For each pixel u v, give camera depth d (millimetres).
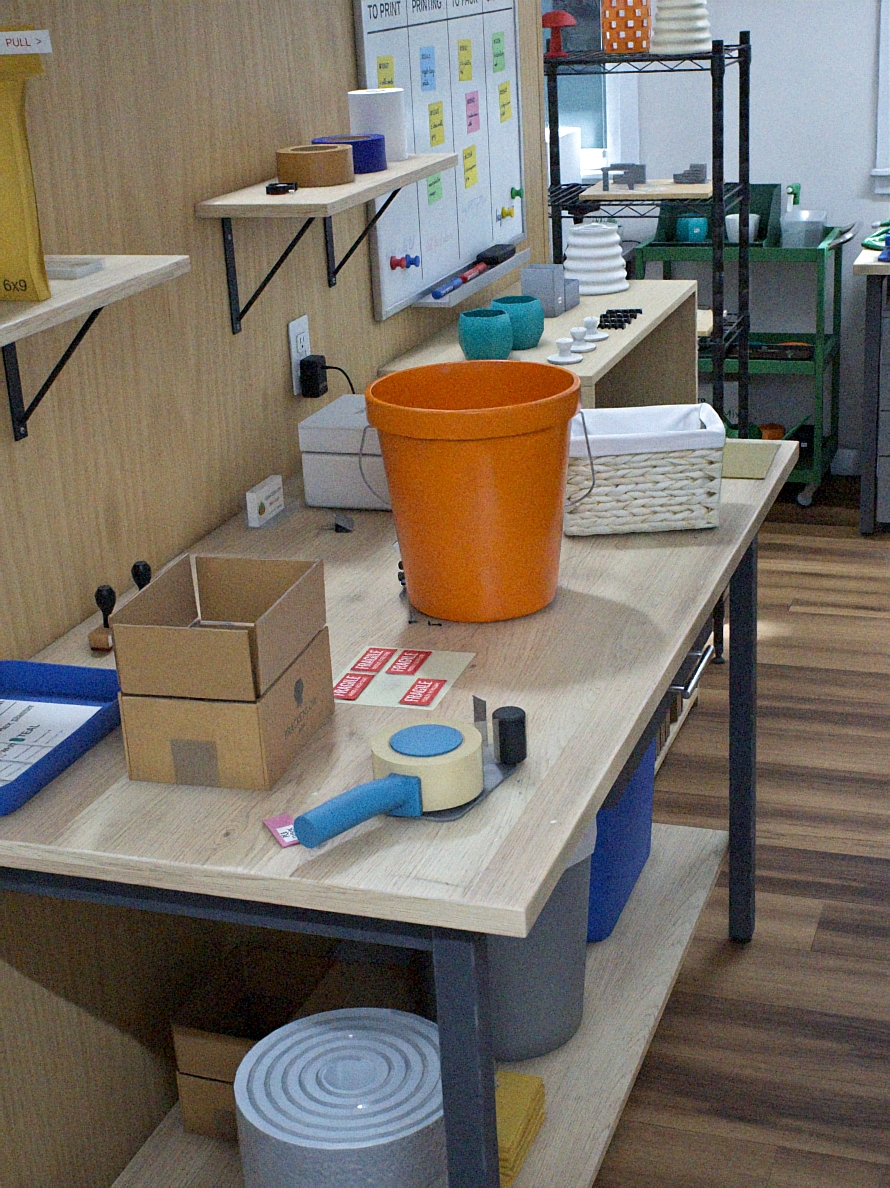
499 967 2409
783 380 5647
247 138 2573
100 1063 2350
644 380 3830
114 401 2269
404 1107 1901
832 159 5362
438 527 2097
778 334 5567
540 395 2224
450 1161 1672
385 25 3007
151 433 2365
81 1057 2302
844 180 5372
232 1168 2294
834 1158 2552
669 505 2413
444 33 3278
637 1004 2594
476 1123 1645
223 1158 2314
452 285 3292
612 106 5560
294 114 2718
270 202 2403
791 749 3821
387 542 2458
